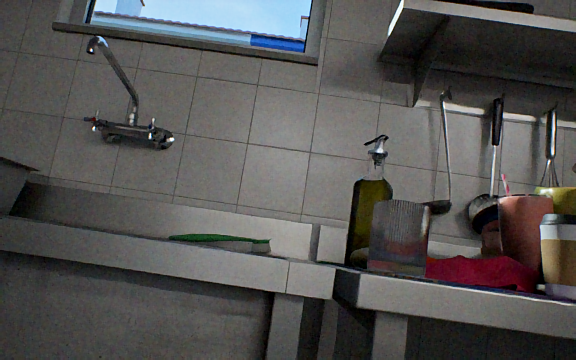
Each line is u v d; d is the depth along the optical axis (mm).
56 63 1241
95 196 1154
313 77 1241
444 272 647
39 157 1195
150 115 1218
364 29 1267
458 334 1128
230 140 1209
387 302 465
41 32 1256
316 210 1178
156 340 569
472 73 1235
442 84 1241
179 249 522
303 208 1179
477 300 466
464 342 1125
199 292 580
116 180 1187
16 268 583
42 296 577
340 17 1273
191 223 1145
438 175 1197
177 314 575
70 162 1194
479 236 1171
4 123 1211
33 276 581
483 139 1216
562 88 1243
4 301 575
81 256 519
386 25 1270
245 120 1218
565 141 1217
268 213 1176
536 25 970
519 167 1203
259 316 577
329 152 1205
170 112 1220
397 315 492
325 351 1038
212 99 1228
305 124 1218
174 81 1236
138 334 570
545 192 695
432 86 1240
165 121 1216
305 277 518
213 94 1230
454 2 1049
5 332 569
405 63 1248
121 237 523
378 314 492
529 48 1112
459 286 477
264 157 1201
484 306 465
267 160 1200
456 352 1121
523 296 469
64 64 1241
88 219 1144
